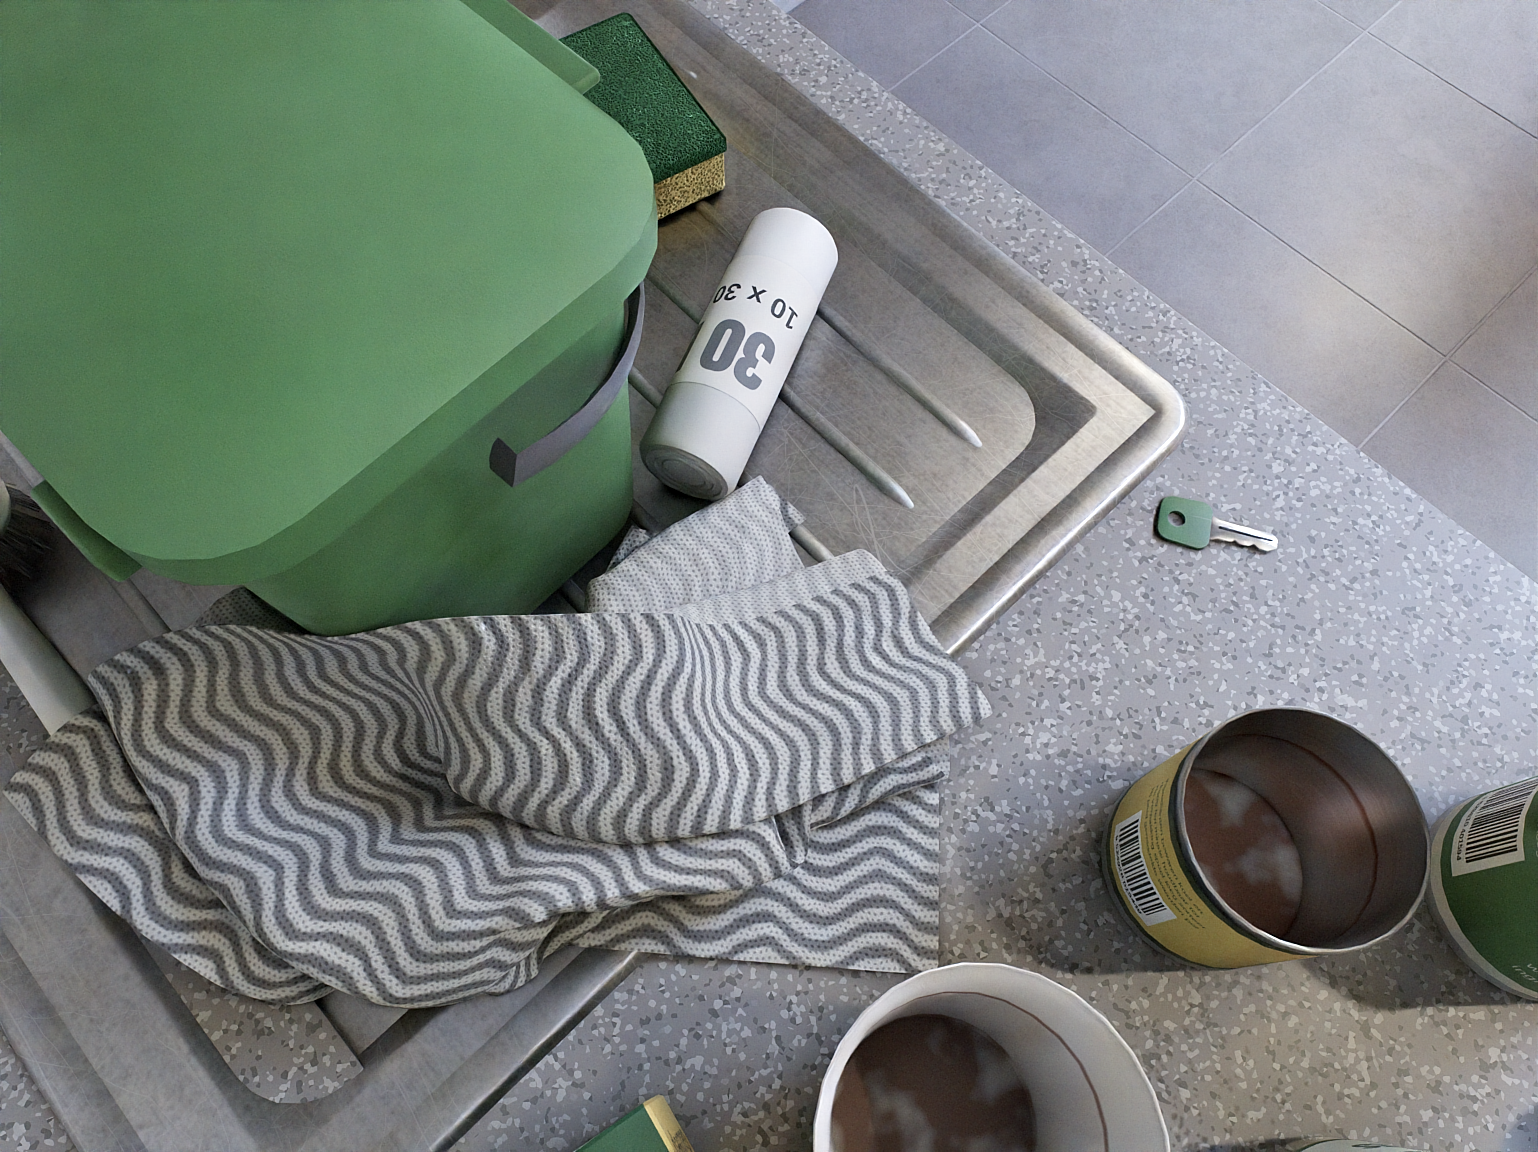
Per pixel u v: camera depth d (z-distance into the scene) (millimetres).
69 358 271
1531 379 1580
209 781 391
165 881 388
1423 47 1828
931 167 552
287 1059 392
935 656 439
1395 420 1552
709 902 409
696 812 380
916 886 414
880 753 407
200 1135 380
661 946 402
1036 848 422
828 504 483
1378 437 1541
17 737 436
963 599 459
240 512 263
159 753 389
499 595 414
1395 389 1572
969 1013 376
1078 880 418
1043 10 1855
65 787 392
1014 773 434
